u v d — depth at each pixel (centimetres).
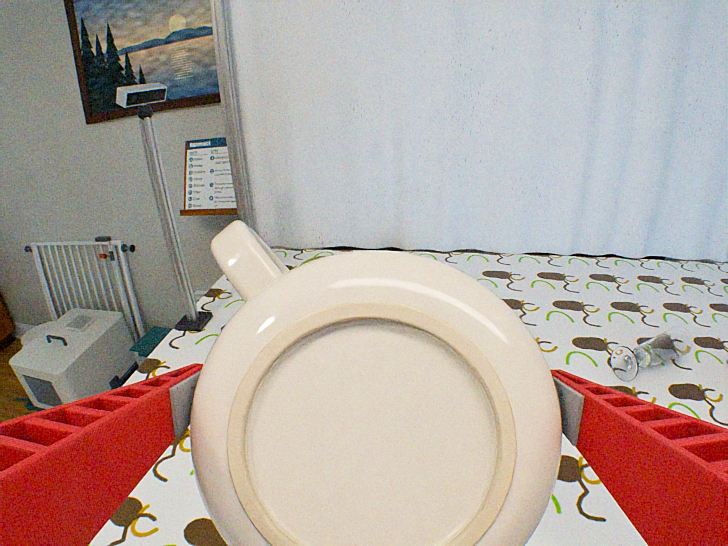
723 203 87.4
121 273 187.6
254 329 7.8
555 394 7.4
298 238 111.3
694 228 91.2
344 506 6.9
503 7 76.4
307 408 7.4
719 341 62.7
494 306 7.7
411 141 94.7
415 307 7.5
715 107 76.2
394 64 87.5
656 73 75.9
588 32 75.0
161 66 134.9
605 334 68.9
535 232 101.1
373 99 91.7
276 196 107.8
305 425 7.4
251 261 10.7
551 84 83.2
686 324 68.9
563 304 79.5
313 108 94.9
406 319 7.4
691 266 92.0
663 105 78.6
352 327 7.7
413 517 6.8
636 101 81.3
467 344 7.2
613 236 98.8
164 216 68.0
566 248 100.3
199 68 133.9
